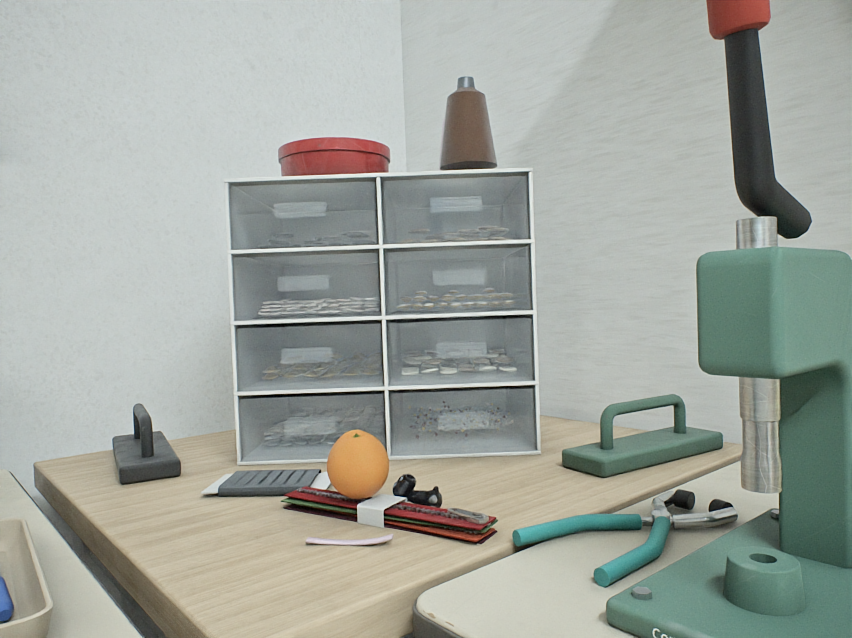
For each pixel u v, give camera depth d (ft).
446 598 1.179
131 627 1.115
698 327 1.020
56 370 2.587
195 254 2.945
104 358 2.700
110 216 2.714
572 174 2.837
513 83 3.072
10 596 1.175
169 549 1.469
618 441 2.122
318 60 3.356
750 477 1.018
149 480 2.060
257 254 2.260
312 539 1.468
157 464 2.067
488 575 1.270
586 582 1.224
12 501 1.893
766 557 1.053
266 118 3.169
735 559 1.037
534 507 1.669
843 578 1.100
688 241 2.444
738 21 0.947
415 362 2.471
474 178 2.282
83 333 2.649
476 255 2.730
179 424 2.900
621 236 2.665
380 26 3.610
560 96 2.866
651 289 2.572
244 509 1.740
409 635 2.823
